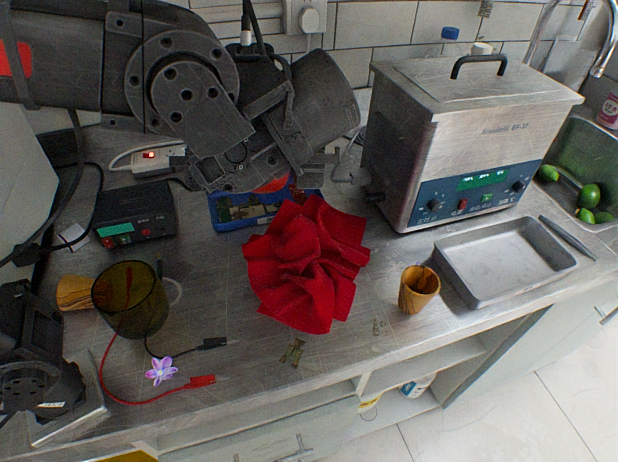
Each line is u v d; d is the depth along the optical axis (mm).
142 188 571
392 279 517
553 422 1115
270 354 432
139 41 160
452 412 1151
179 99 173
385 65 518
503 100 446
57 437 352
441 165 483
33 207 529
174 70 165
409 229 569
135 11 182
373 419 1041
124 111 180
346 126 236
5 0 126
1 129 470
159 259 523
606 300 769
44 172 589
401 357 459
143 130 187
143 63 162
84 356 407
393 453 1062
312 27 667
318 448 851
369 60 805
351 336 451
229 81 185
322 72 216
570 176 997
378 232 585
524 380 1225
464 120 436
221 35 670
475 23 814
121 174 687
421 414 1148
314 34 725
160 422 371
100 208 535
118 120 177
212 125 190
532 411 1145
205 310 474
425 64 522
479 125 450
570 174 997
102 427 363
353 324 463
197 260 535
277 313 464
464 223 604
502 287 505
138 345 434
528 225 579
